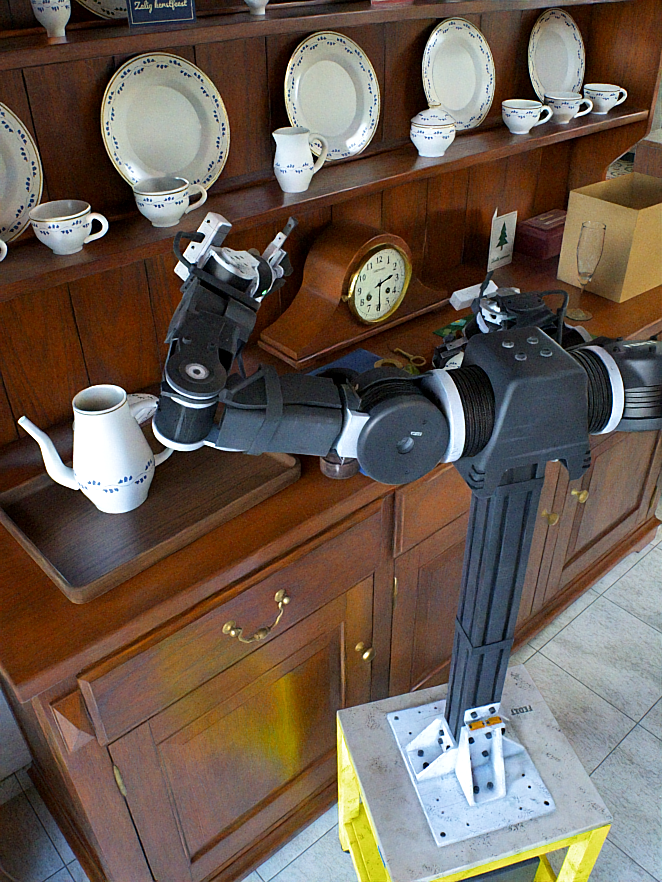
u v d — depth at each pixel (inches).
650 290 68.91
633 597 84.81
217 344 29.36
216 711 47.55
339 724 51.89
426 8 47.52
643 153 129.81
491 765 47.09
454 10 49.13
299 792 59.76
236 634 42.84
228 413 28.06
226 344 29.87
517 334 33.01
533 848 44.25
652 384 32.51
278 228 57.33
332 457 45.11
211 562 40.52
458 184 68.82
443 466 51.84
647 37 67.84
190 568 40.16
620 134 73.67
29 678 34.38
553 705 73.33
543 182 77.47
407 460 30.95
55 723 38.15
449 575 60.57
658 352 32.58
